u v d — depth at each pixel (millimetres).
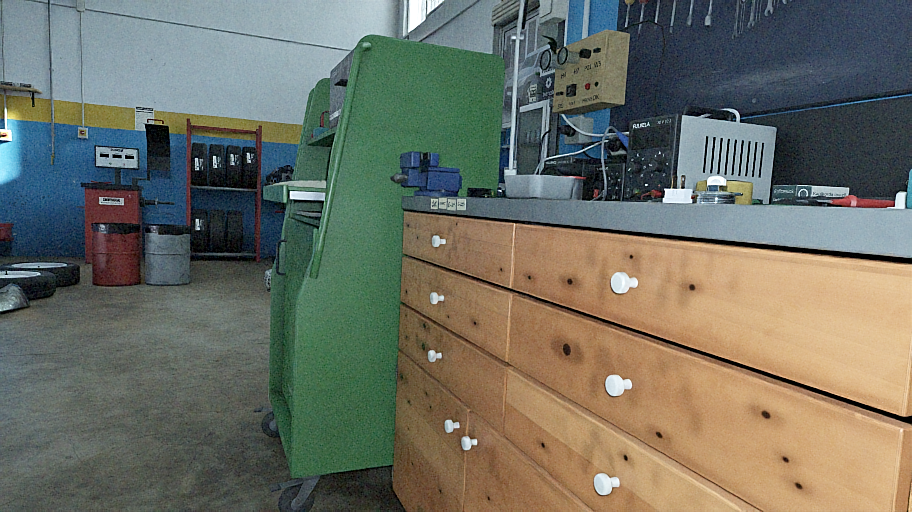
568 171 1448
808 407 490
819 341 481
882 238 433
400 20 8377
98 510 1638
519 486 938
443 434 1242
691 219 602
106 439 2094
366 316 1611
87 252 6639
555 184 950
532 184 944
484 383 1059
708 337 587
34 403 2403
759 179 1165
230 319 4135
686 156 1086
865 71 1062
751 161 1151
